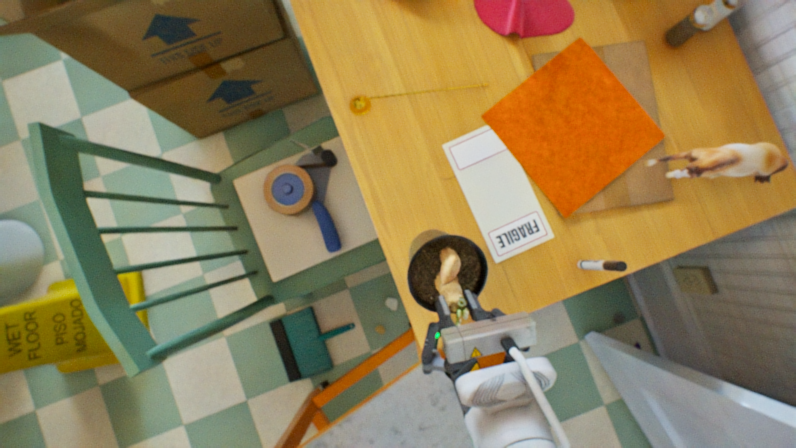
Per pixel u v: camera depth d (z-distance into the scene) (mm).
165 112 1267
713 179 772
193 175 968
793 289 900
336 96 781
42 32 840
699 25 716
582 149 768
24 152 1531
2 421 1460
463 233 763
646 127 771
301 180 1000
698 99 783
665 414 1216
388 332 1487
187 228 875
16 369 1052
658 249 762
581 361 1481
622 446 1460
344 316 1490
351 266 1056
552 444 379
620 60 783
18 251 1428
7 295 1455
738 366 1155
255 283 1052
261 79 1300
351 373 1273
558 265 759
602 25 793
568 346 1485
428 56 787
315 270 1055
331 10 793
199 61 1109
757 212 767
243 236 1060
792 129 780
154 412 1464
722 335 1172
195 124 1411
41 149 614
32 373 1472
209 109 1352
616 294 1499
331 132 1081
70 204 639
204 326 773
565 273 758
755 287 1000
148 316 1488
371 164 772
